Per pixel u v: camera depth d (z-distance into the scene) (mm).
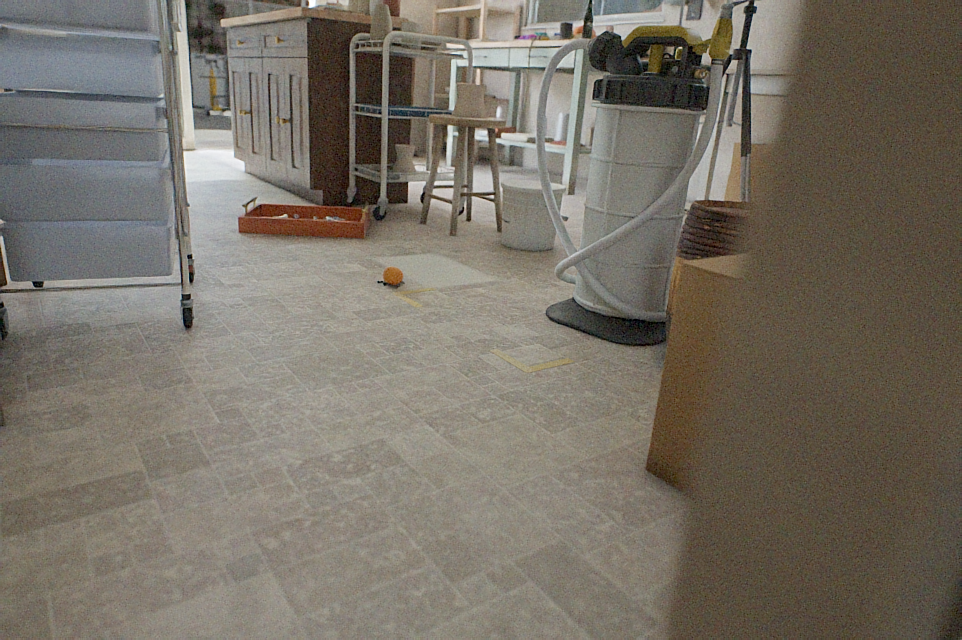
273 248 2248
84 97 1594
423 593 761
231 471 969
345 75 2918
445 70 5833
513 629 719
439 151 2704
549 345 1549
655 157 1506
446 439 1100
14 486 899
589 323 1654
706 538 161
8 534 807
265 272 1965
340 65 2891
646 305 1634
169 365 1301
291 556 805
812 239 129
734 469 151
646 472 1044
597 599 771
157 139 1377
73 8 1248
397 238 2525
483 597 762
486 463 1037
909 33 110
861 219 121
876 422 124
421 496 942
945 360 113
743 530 152
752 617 153
